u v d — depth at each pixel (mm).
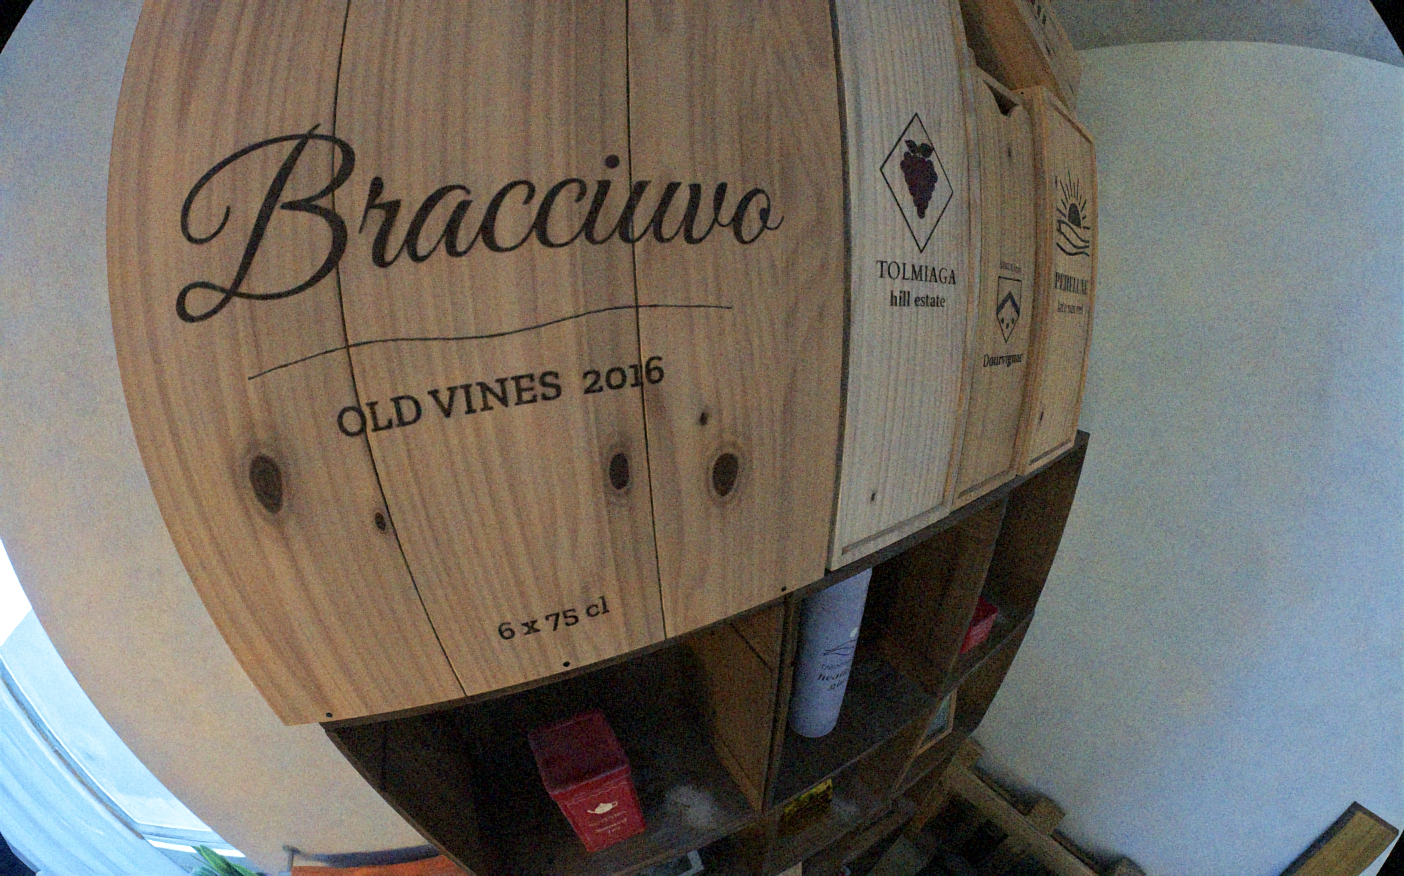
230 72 63
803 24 153
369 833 378
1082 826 690
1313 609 269
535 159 131
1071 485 523
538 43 115
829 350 214
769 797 355
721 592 230
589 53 124
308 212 100
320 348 116
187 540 101
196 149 68
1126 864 488
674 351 178
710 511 210
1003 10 230
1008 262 289
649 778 409
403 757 220
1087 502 776
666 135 148
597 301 158
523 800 369
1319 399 276
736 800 381
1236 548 452
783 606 263
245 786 275
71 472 137
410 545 150
